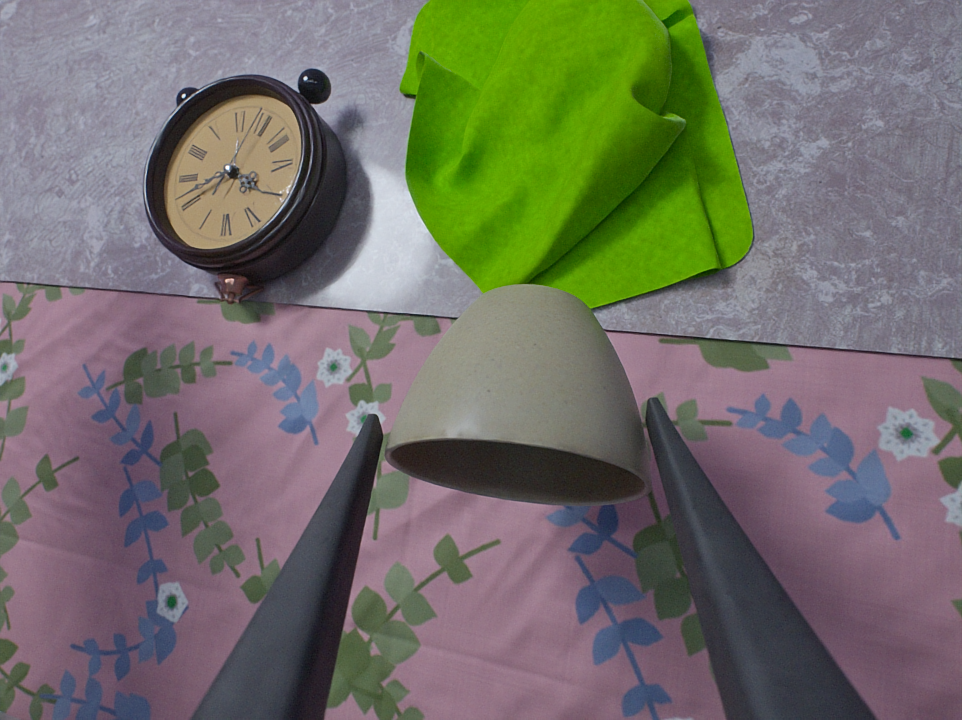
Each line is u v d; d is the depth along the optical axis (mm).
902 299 278
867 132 296
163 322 404
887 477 270
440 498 327
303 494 351
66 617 383
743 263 301
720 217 307
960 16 293
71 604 384
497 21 364
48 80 478
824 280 289
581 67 312
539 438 173
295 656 137
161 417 390
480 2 365
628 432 190
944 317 272
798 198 299
